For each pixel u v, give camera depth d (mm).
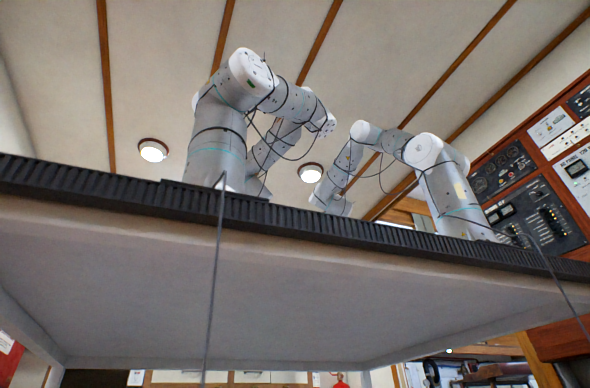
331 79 1714
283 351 1395
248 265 638
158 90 1732
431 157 936
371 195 2606
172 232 464
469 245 635
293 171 2324
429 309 943
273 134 1142
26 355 1541
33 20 1419
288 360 1594
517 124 1683
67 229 421
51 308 811
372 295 819
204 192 477
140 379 1650
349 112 1901
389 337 1240
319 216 536
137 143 2044
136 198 431
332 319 994
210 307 356
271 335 1140
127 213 455
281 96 829
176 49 1549
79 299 764
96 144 2039
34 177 397
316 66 1649
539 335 1287
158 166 2228
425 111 1915
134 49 1542
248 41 1530
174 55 1574
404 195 2503
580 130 1307
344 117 1930
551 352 1238
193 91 1745
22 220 401
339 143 2108
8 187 389
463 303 906
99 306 811
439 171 911
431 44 1574
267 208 503
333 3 1396
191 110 1848
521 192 1485
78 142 2019
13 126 1766
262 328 1053
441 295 840
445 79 1728
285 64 1634
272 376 1905
